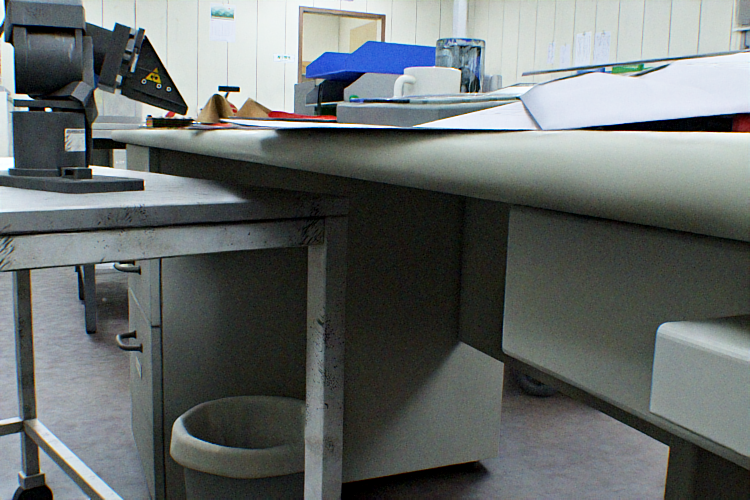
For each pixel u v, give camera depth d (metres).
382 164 0.332
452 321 1.599
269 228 0.601
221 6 7.496
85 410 1.979
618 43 6.401
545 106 0.345
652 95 0.298
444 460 1.644
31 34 0.643
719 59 0.568
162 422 1.380
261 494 1.108
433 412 1.614
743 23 5.184
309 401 0.674
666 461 1.771
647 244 0.234
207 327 1.385
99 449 1.738
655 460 1.775
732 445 0.165
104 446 1.756
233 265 1.388
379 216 1.494
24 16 0.636
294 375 1.470
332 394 0.667
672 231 0.226
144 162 1.355
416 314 1.561
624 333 0.245
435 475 1.668
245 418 1.306
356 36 8.982
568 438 1.900
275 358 1.448
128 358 2.454
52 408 1.983
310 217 0.635
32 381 1.374
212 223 0.571
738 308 0.203
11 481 1.556
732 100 0.285
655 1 5.987
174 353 1.367
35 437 1.325
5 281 3.616
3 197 0.546
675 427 0.226
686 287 0.220
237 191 0.669
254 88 7.756
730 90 0.298
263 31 7.706
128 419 1.930
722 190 0.165
